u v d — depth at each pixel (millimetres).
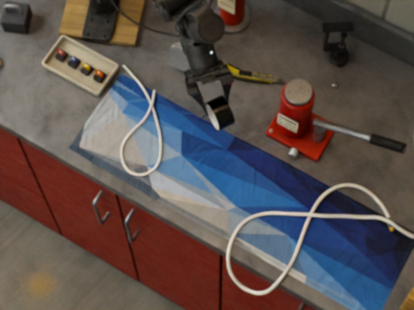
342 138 2173
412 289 1882
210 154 2160
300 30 2287
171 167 2149
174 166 2149
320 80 2233
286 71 2243
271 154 2159
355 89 2222
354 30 2252
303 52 2263
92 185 2264
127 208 2263
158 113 2203
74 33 2273
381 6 2151
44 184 2515
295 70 2244
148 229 2316
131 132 2178
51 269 2993
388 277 2040
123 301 2949
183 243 2248
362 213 2099
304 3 2274
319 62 2252
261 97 2217
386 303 2019
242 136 2178
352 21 2226
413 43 2164
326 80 2232
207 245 2095
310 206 2107
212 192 2123
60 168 2295
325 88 2224
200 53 1825
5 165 2578
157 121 2188
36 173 2464
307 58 2256
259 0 2322
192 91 1820
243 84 2231
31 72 2251
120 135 2182
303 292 2030
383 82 2228
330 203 2109
